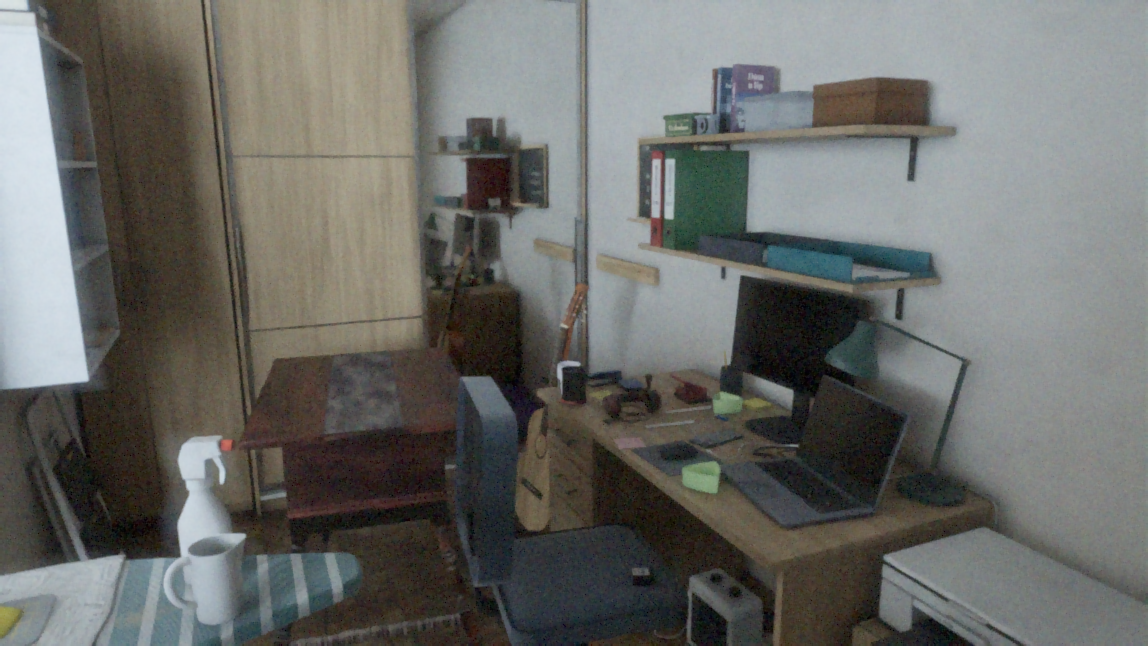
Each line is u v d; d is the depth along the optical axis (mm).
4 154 1918
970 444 1832
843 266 1786
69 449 2491
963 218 1793
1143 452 1474
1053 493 1650
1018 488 1726
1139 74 1420
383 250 3368
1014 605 1388
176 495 3176
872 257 2025
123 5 2775
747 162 2507
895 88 1731
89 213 2558
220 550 1073
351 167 3244
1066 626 1325
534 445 2996
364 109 3221
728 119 2340
